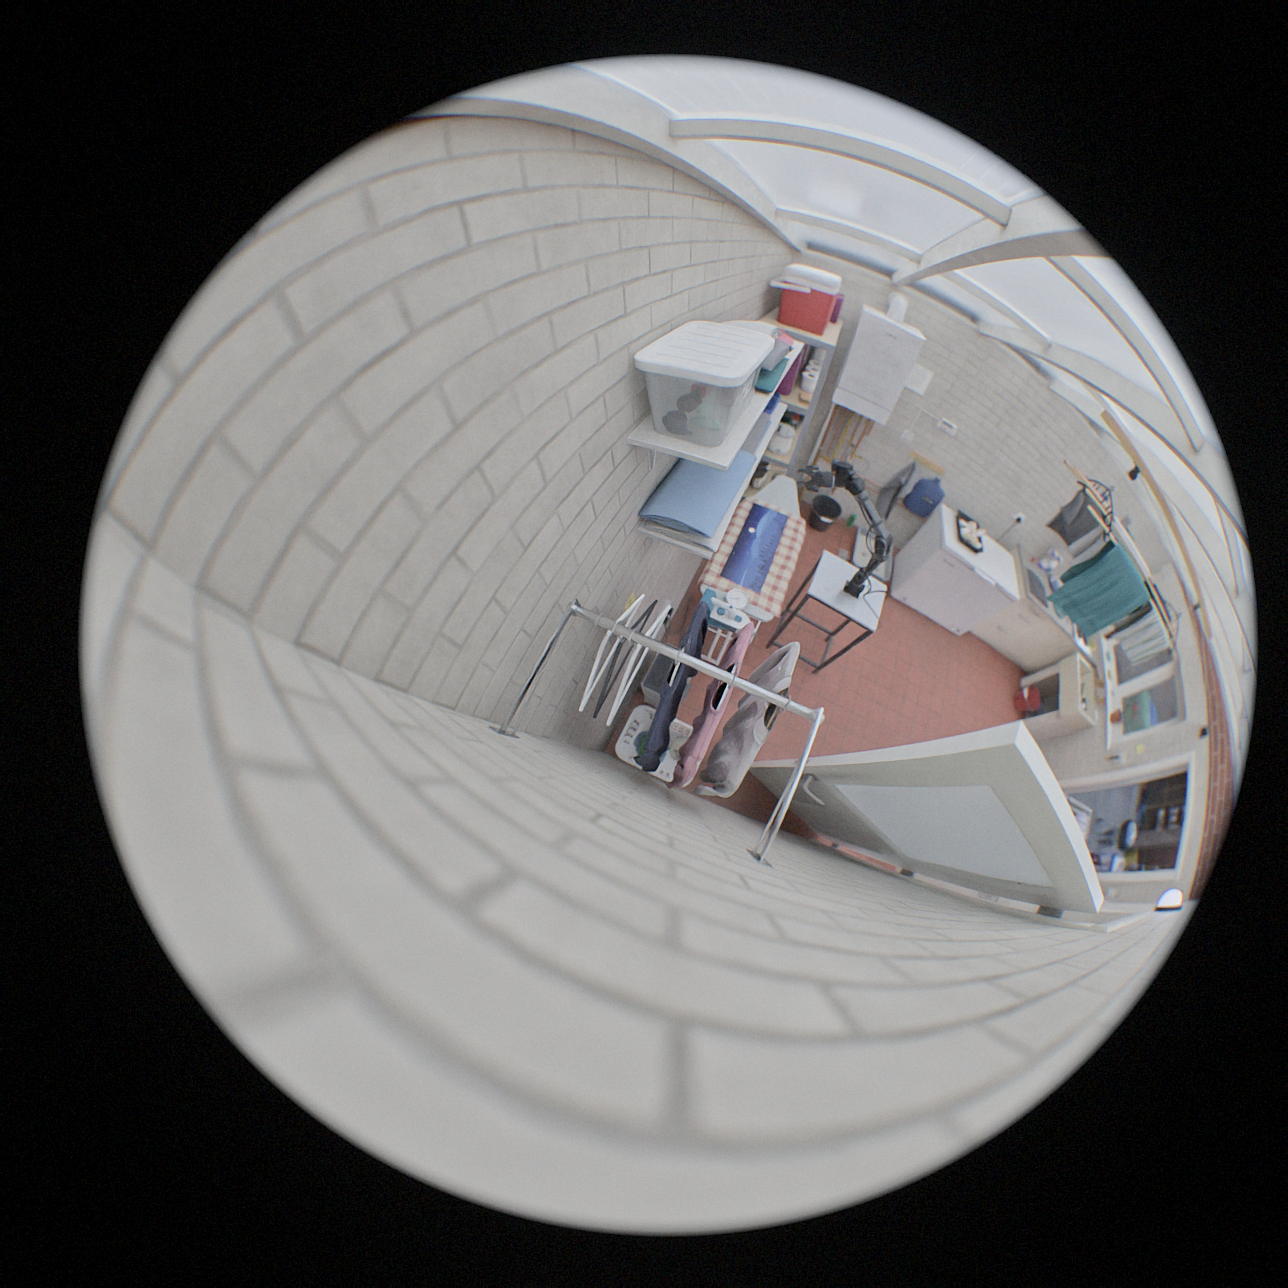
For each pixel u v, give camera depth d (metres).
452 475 0.369
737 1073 0.055
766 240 0.690
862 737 2.216
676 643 2.465
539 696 0.945
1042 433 1.018
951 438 1.608
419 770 0.228
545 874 0.191
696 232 0.414
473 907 0.113
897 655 2.435
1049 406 0.826
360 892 0.071
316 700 0.182
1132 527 0.731
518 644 0.732
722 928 0.213
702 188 0.284
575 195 0.169
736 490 1.058
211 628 0.089
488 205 0.112
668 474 1.109
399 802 0.159
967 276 0.339
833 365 1.669
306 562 0.215
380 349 0.169
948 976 0.135
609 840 0.346
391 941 0.060
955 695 2.306
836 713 2.283
